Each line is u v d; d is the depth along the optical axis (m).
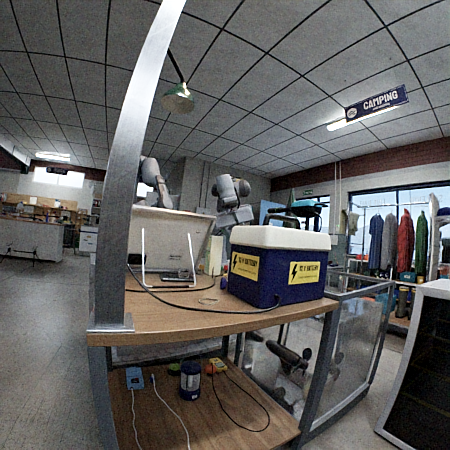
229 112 3.416
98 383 0.316
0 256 3.194
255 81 2.550
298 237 0.659
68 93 2.712
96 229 5.618
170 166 6.786
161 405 0.769
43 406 0.634
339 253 4.618
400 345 1.592
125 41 1.837
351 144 3.895
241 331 0.482
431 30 1.043
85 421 0.656
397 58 1.578
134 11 1.437
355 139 3.659
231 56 2.124
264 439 0.614
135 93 0.377
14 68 1.810
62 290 2.388
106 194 0.357
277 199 6.818
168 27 0.404
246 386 0.987
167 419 0.687
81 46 1.789
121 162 0.370
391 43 1.420
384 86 2.085
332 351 0.699
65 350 1.186
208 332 0.439
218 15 1.544
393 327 2.064
